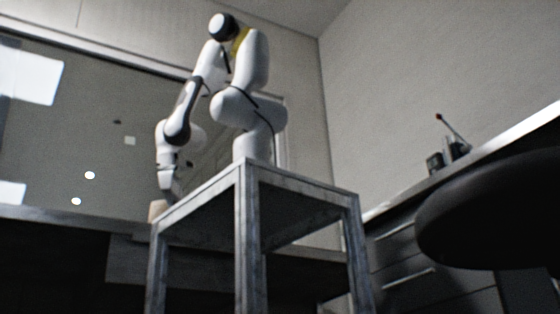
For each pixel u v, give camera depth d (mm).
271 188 1227
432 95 2372
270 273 2021
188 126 1669
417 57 2525
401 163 2458
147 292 1385
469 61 2217
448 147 1943
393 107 2603
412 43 2583
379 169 2594
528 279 1268
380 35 2843
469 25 2263
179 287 1542
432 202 640
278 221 1514
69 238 1585
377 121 2695
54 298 1928
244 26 1726
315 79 3274
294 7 3228
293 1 3184
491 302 1202
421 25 2552
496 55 2094
